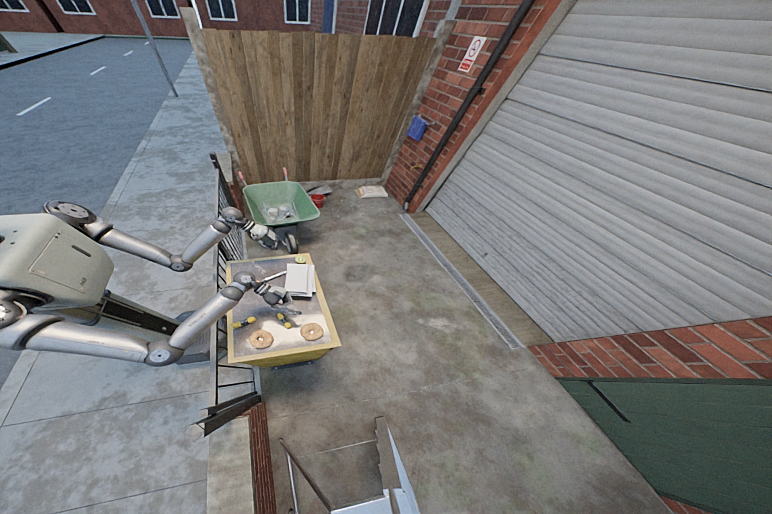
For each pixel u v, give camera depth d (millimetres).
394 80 2032
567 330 1657
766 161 873
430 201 2752
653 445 1189
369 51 1820
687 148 1026
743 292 979
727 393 947
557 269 1630
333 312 1868
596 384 1366
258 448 1044
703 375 993
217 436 828
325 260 2248
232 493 733
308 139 2421
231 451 801
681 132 1032
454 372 1588
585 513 1156
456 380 1554
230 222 780
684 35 973
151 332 1148
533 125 1568
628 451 1289
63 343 467
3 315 435
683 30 973
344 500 1157
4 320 433
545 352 1605
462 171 2207
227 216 753
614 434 1333
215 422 689
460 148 2032
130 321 1009
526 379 1574
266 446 1201
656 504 1187
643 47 1075
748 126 891
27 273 483
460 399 1478
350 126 2361
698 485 1072
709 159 981
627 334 1215
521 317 1898
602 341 1295
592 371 1369
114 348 502
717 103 940
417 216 2785
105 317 882
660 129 1083
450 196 2423
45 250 528
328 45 1741
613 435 1339
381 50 1819
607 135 1252
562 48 1339
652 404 1160
